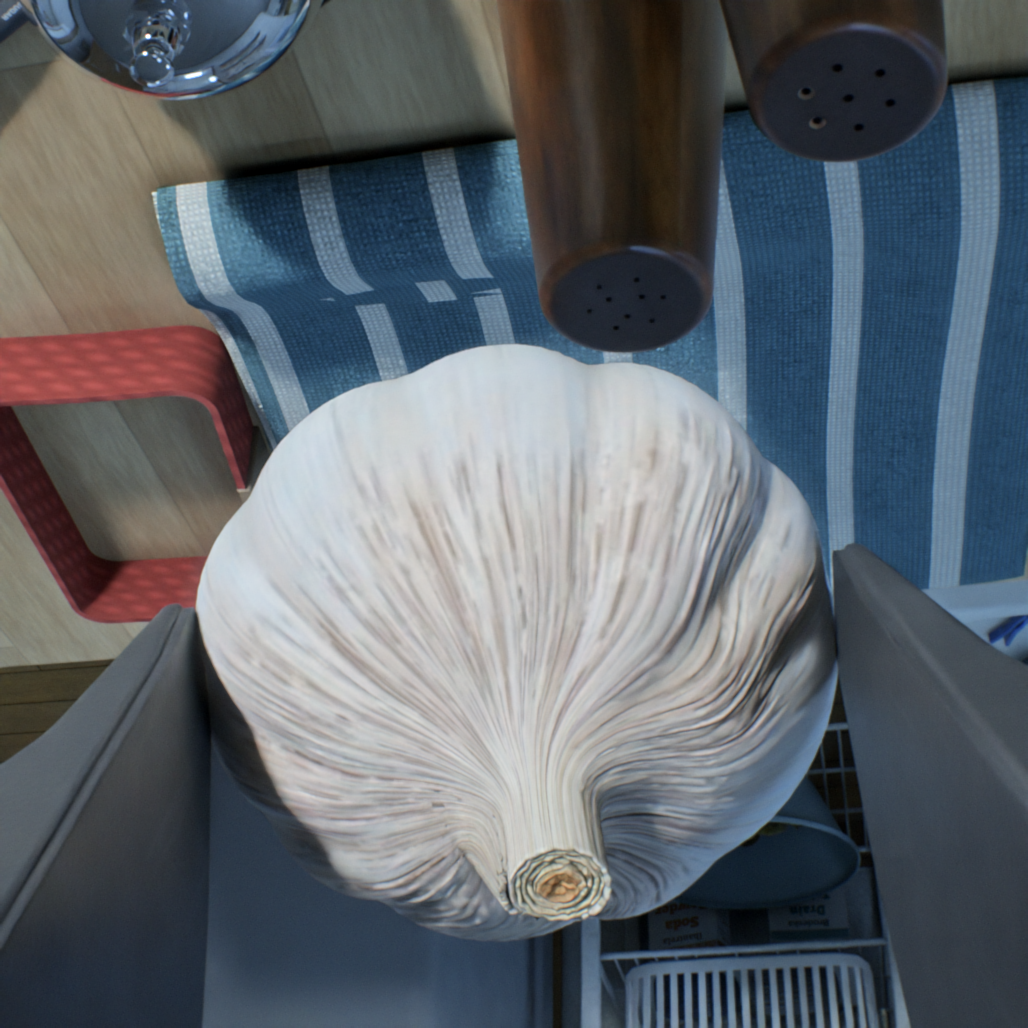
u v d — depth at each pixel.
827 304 0.442
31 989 0.109
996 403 0.472
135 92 0.339
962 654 0.130
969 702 0.122
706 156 0.314
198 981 0.149
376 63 0.391
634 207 0.300
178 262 0.418
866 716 0.148
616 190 0.302
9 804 0.123
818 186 0.396
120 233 0.440
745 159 0.394
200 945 0.150
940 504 0.509
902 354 0.455
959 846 0.123
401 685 0.145
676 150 0.309
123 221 0.437
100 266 0.451
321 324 0.457
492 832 0.140
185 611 0.160
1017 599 1.702
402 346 0.464
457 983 1.767
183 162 0.419
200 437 0.509
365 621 0.145
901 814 0.139
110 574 0.562
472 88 0.396
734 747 0.149
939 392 0.469
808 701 0.155
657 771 0.147
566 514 0.145
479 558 0.143
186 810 0.150
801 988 1.850
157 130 0.411
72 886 0.119
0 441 0.491
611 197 0.301
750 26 0.268
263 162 0.418
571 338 0.316
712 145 0.318
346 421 0.153
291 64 0.393
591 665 0.143
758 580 0.149
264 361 0.471
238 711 0.158
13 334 0.475
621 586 0.143
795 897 2.187
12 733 2.244
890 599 0.142
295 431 0.157
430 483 0.147
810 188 0.397
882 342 0.452
